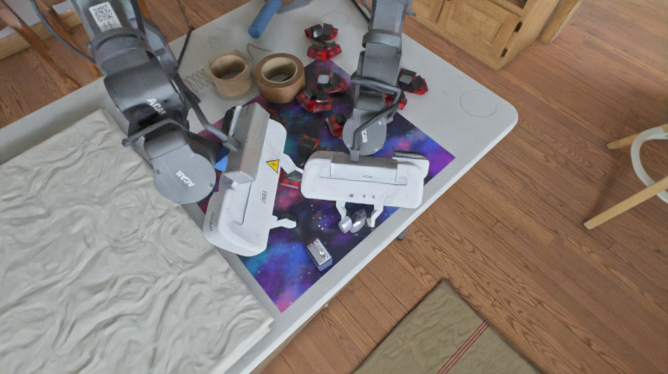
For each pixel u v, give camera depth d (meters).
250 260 0.568
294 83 0.697
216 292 0.523
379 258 1.320
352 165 0.424
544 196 1.440
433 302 1.229
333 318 1.217
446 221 1.391
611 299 1.237
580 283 1.265
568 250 1.326
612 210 1.274
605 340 1.172
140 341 0.491
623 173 1.490
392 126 0.700
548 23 1.803
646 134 1.274
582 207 1.414
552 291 1.253
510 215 1.400
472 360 1.142
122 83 0.317
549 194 1.445
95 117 0.694
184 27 2.000
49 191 0.612
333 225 0.597
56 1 1.492
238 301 0.516
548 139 1.582
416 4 1.909
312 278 0.553
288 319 0.524
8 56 1.898
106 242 0.564
